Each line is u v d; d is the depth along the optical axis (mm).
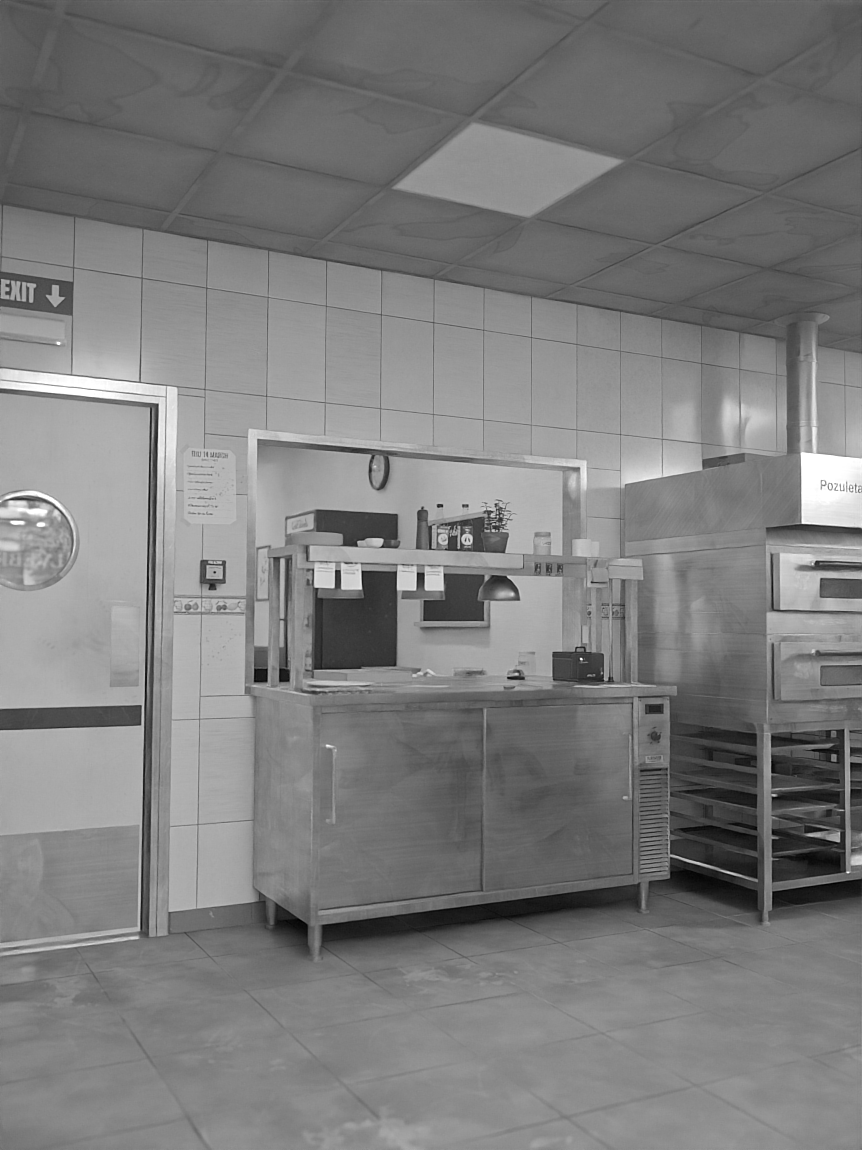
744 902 4752
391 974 3738
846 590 5417
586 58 2956
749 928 4343
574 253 4502
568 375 5164
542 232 4265
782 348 5817
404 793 4003
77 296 4126
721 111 3254
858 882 5143
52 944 4046
